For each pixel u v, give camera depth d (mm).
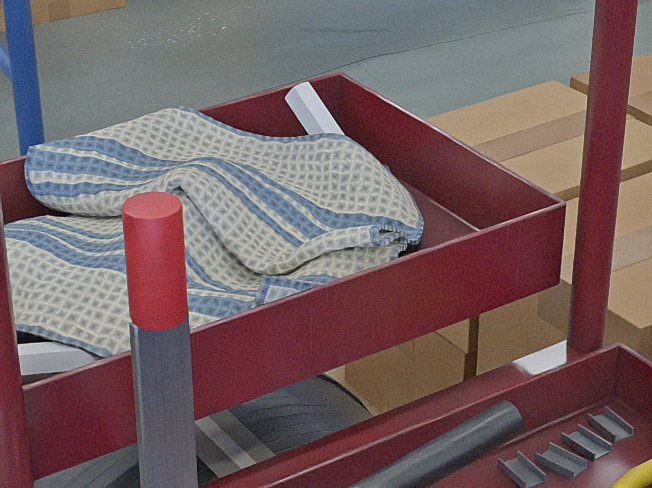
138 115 2941
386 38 3270
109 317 924
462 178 1080
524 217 979
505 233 974
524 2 3450
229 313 941
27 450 804
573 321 1022
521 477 962
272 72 3116
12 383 778
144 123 1094
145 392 767
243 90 3040
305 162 1092
